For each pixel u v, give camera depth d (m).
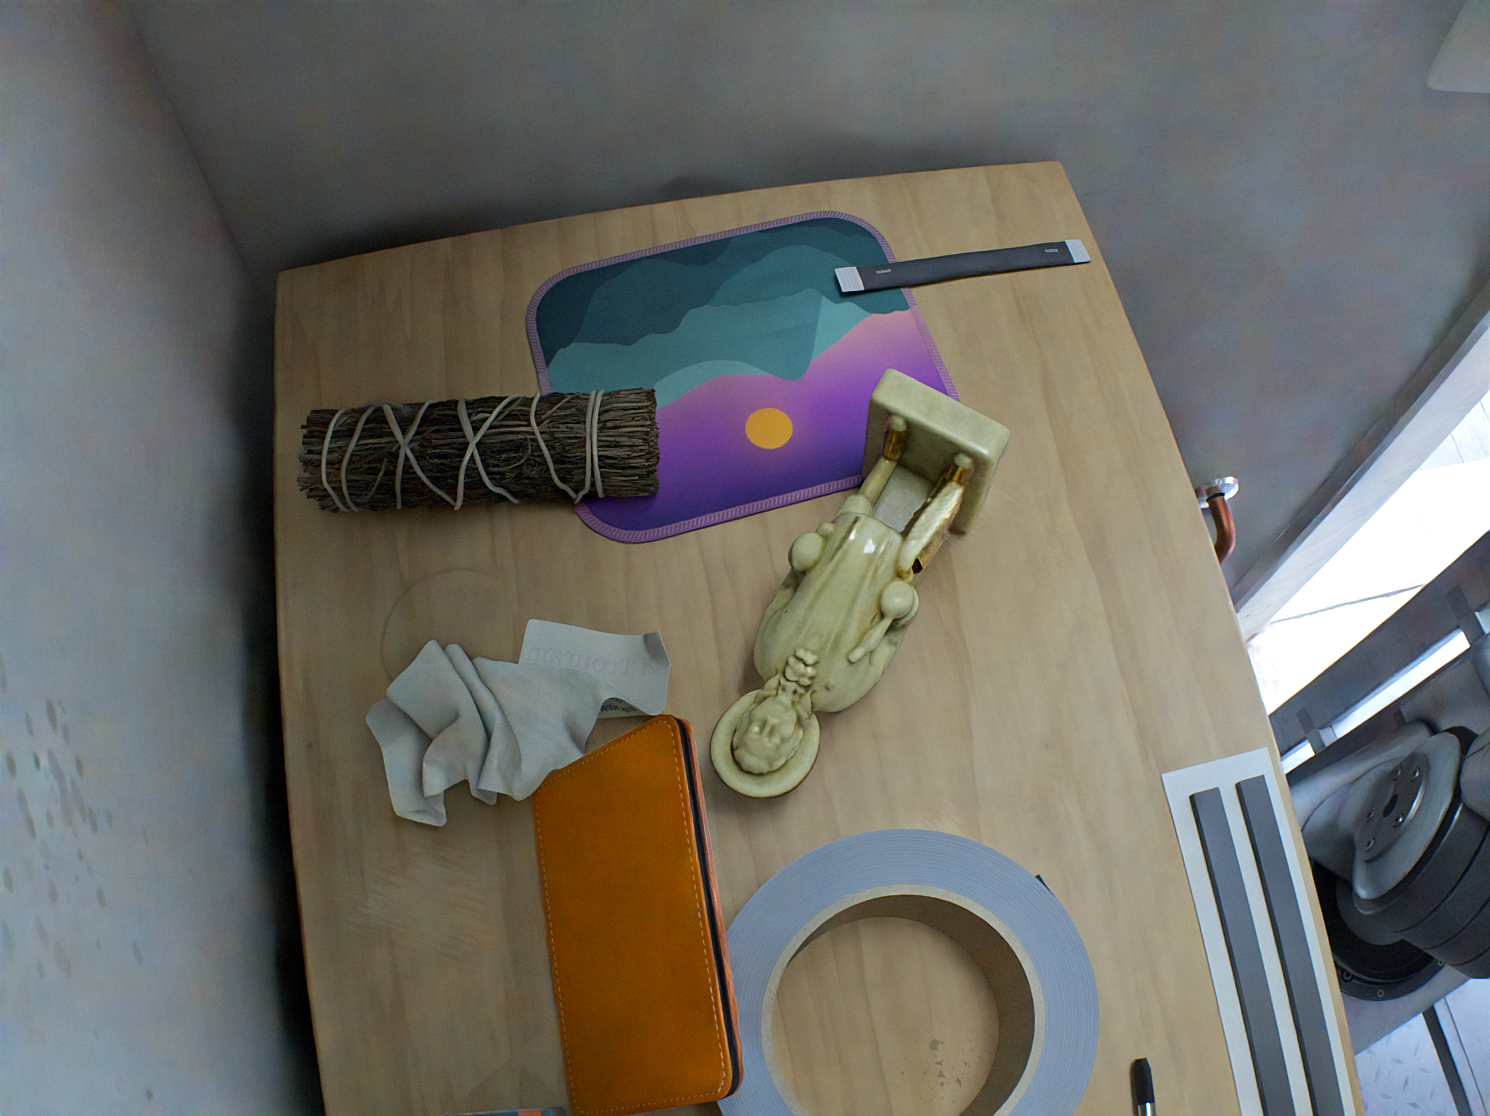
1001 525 0.447
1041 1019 0.329
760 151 0.519
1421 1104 1.028
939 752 0.411
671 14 0.436
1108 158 0.558
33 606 0.270
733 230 0.497
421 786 0.399
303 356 0.473
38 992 0.230
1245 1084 0.362
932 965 0.382
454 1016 0.372
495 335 0.477
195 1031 0.315
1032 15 0.464
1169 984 0.378
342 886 0.388
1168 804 0.404
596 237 0.498
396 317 0.481
